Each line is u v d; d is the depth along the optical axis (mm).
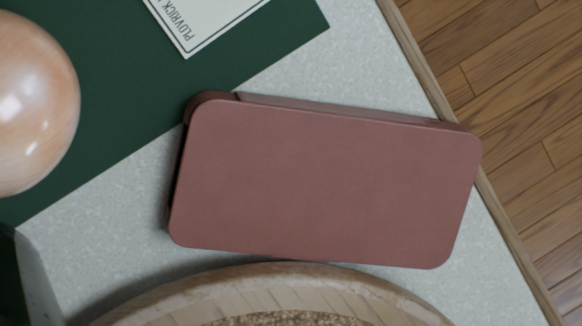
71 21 504
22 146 443
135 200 547
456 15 1506
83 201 540
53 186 531
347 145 543
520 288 623
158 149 540
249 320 546
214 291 537
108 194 542
